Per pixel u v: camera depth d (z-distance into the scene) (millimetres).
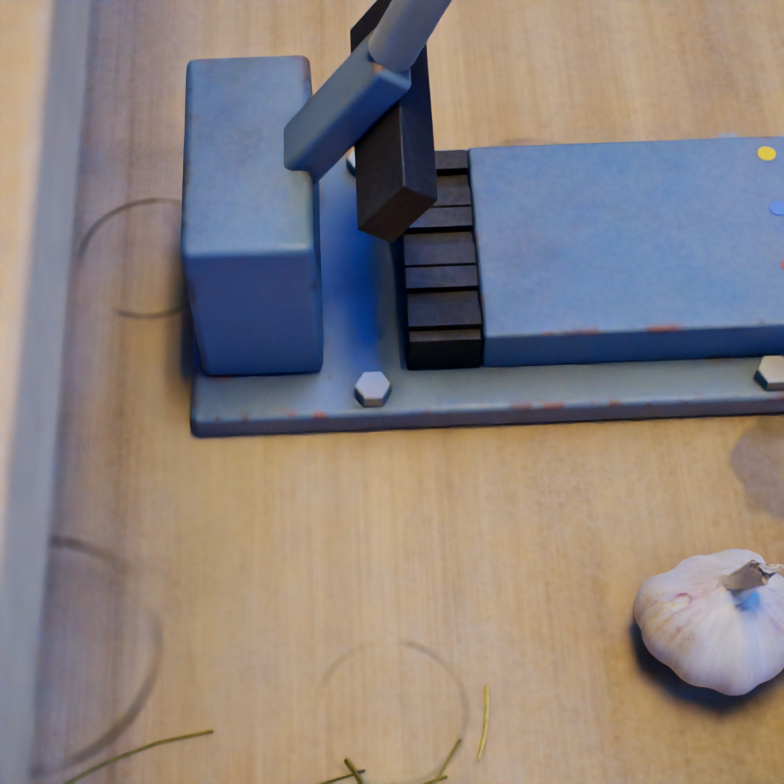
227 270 593
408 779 581
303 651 608
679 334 643
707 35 777
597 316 643
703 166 684
